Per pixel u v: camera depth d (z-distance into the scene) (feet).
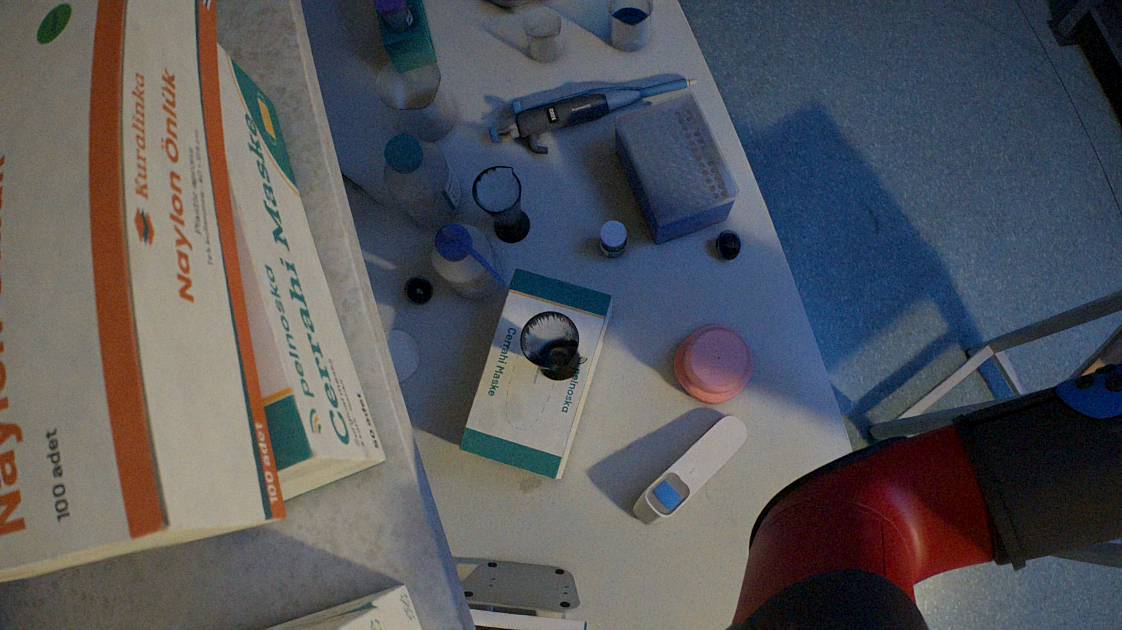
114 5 0.608
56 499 0.579
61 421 0.583
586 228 2.767
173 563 1.106
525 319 2.477
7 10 0.624
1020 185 5.593
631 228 2.758
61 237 0.594
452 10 2.854
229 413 0.732
